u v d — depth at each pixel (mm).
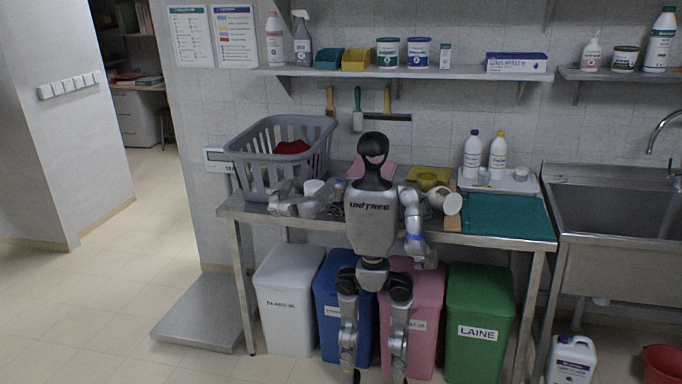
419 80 2270
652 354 2193
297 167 2103
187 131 2736
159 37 2522
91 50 3587
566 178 2219
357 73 2080
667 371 2199
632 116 2100
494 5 2049
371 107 2390
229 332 2510
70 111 3441
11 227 3500
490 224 1837
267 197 2066
